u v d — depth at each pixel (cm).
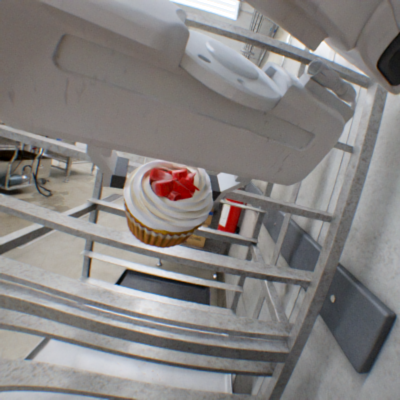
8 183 192.0
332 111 12.5
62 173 337.7
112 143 10.0
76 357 54.2
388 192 35.9
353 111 14.6
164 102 9.3
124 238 31.8
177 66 8.1
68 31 6.1
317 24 7.0
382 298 30.5
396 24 7.0
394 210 33.6
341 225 31.8
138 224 12.9
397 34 7.5
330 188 55.2
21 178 207.5
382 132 41.1
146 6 6.3
